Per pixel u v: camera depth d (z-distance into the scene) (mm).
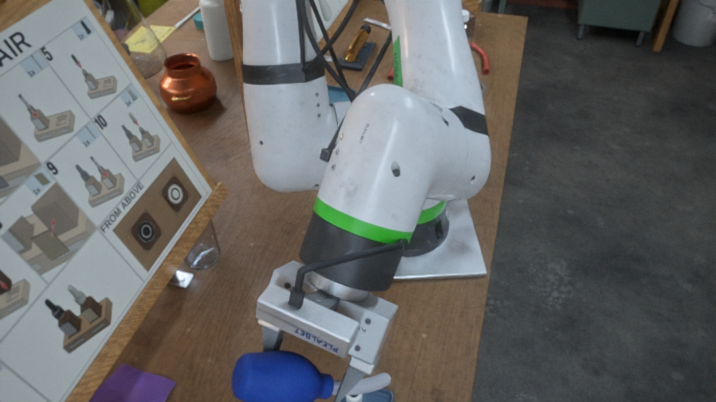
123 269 629
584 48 3309
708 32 3247
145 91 687
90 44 622
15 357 510
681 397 1694
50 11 582
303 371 562
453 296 900
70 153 585
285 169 812
